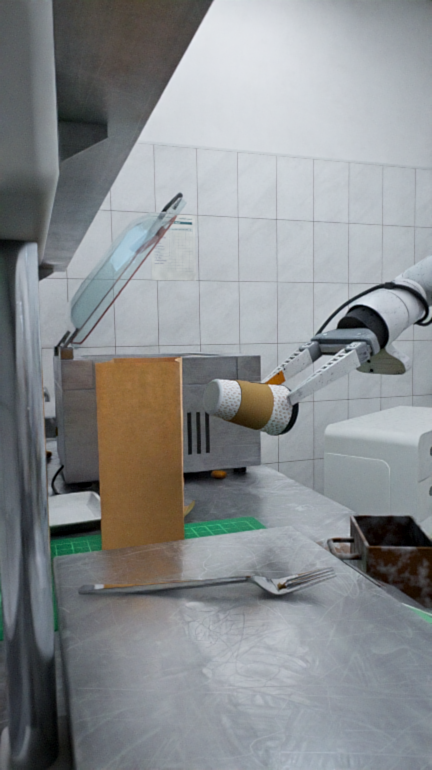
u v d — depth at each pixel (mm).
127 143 584
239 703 311
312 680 330
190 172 2583
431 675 333
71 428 1237
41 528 338
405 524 803
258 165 2683
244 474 1372
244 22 2608
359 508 2153
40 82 214
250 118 2653
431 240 3022
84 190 764
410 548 681
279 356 2796
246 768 264
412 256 2993
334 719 296
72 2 338
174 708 307
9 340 320
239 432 1363
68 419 1233
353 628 388
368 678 331
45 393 2063
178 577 476
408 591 685
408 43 2885
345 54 2780
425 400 3092
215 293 2667
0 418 325
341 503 2201
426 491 2081
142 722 297
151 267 2560
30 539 333
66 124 520
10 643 338
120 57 405
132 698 317
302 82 2720
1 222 270
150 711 305
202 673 339
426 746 276
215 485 1274
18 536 330
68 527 973
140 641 376
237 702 312
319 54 2737
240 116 2637
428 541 715
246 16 2608
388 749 274
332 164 2804
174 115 2540
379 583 561
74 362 1228
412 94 2916
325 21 2733
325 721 295
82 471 1252
